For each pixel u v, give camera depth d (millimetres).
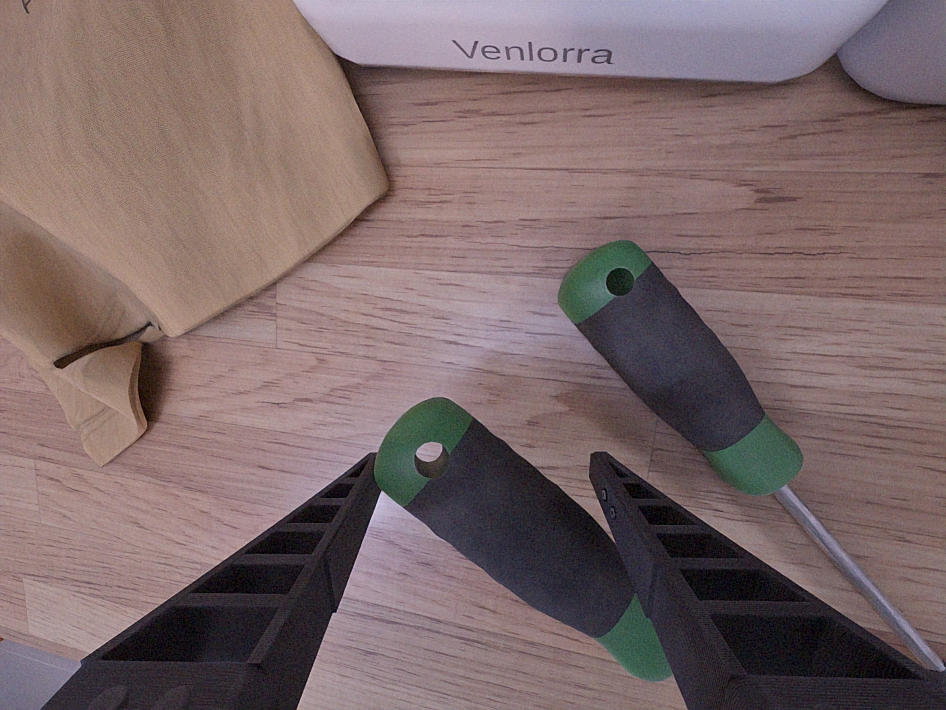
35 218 171
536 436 175
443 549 193
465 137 163
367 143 161
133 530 233
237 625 72
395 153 170
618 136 151
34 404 235
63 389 222
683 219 151
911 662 58
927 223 136
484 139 161
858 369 146
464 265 171
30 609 263
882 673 60
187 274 172
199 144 163
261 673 60
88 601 250
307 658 75
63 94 152
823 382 149
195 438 214
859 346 145
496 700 199
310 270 186
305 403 197
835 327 146
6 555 260
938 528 149
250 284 180
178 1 154
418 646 204
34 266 191
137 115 155
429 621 201
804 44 108
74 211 161
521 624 190
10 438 243
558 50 126
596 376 166
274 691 63
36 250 194
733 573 77
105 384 188
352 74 169
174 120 159
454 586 195
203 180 166
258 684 59
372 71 167
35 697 1737
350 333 186
